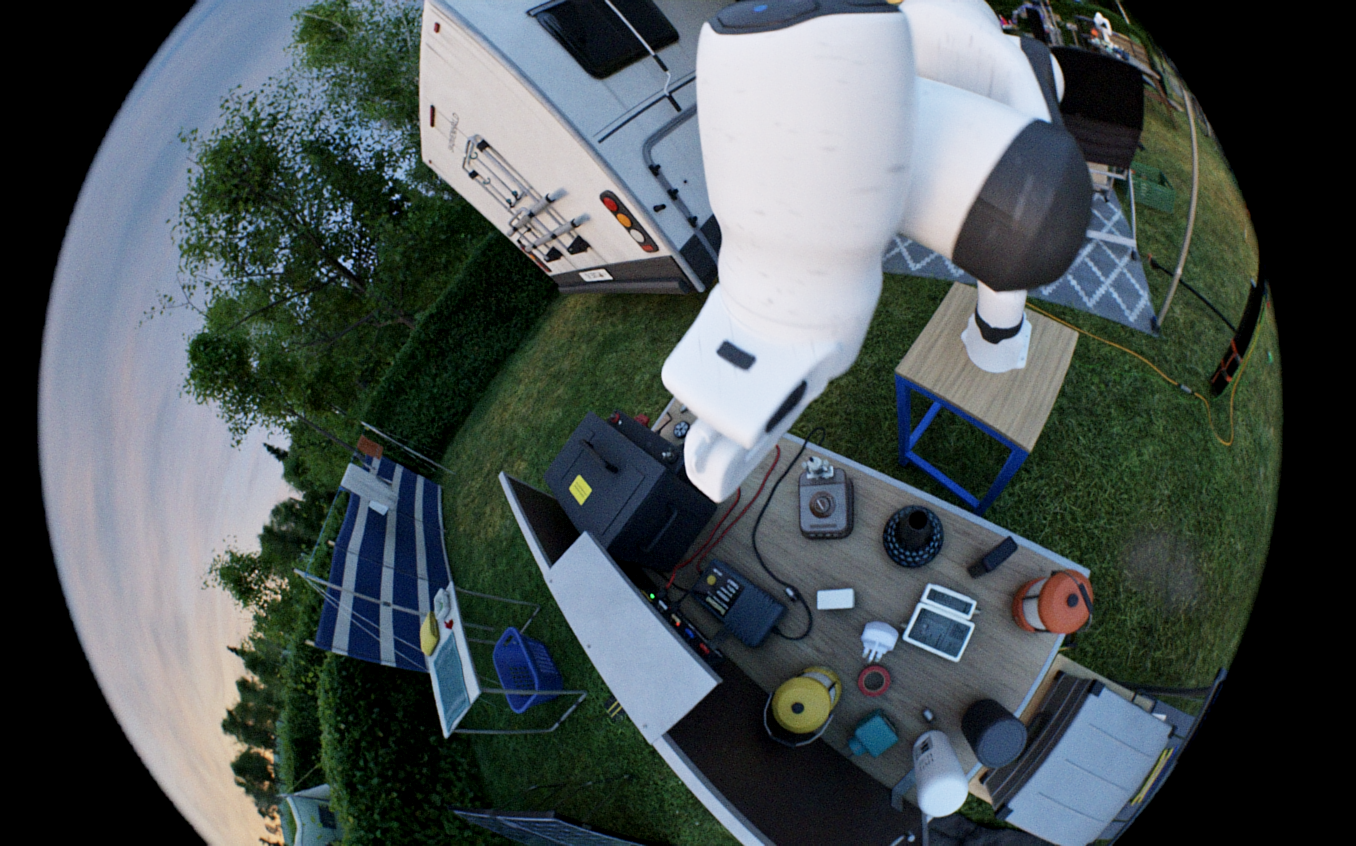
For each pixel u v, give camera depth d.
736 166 0.092
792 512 0.639
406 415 4.147
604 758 1.093
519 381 4.192
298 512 29.814
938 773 0.155
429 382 4.280
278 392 2.808
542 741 1.311
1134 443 0.445
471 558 2.731
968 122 0.069
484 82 1.005
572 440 0.821
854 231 0.094
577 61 1.011
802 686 0.341
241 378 2.429
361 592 1.682
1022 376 0.495
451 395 4.569
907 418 0.867
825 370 0.156
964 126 0.071
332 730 0.823
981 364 0.570
